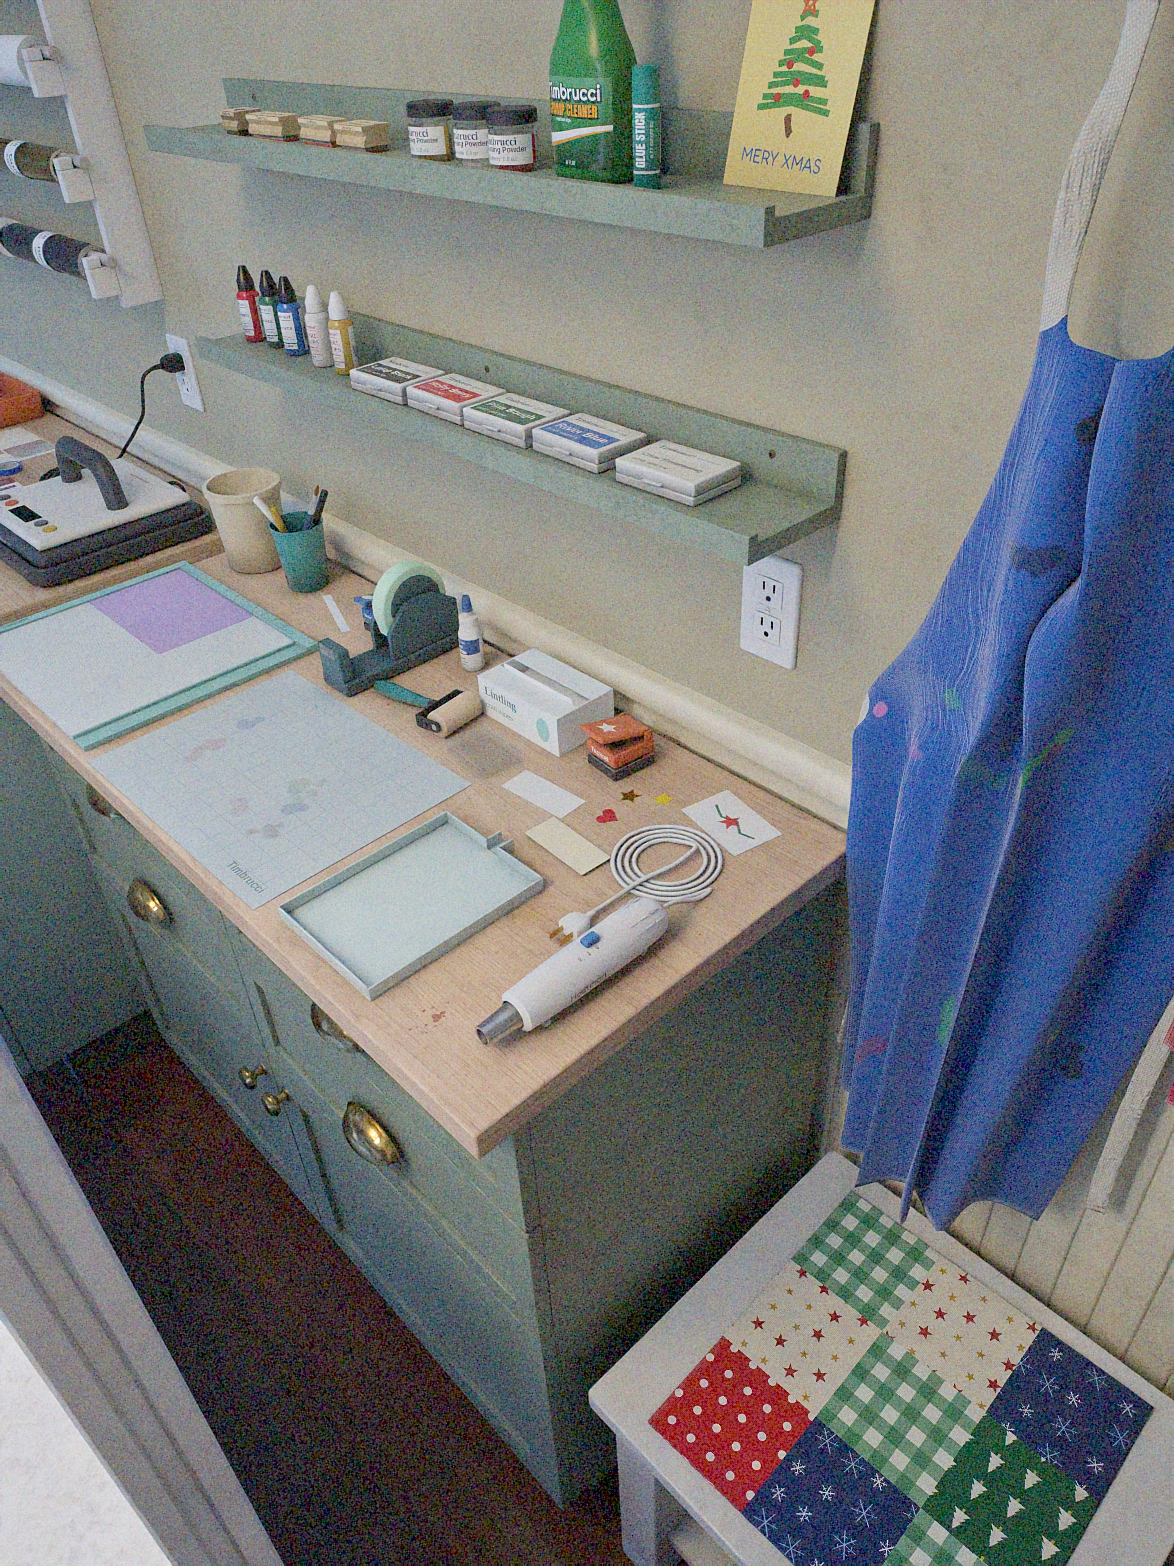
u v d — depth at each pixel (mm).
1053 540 747
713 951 994
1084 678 774
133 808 1199
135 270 1713
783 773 1151
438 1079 893
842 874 1195
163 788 1224
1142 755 813
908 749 1014
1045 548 751
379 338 1359
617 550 1229
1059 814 867
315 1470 1504
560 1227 1043
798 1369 1167
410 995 966
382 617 1361
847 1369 1165
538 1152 956
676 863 1077
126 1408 346
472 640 1366
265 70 1310
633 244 1022
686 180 906
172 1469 376
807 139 826
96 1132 1957
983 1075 1010
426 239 1233
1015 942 942
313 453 1632
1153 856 877
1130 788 824
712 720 1202
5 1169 277
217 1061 1761
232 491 1650
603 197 860
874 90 799
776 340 955
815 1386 1153
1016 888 907
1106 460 697
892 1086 1063
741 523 947
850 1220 1299
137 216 1683
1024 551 760
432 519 1476
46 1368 306
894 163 812
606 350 1107
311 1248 1764
